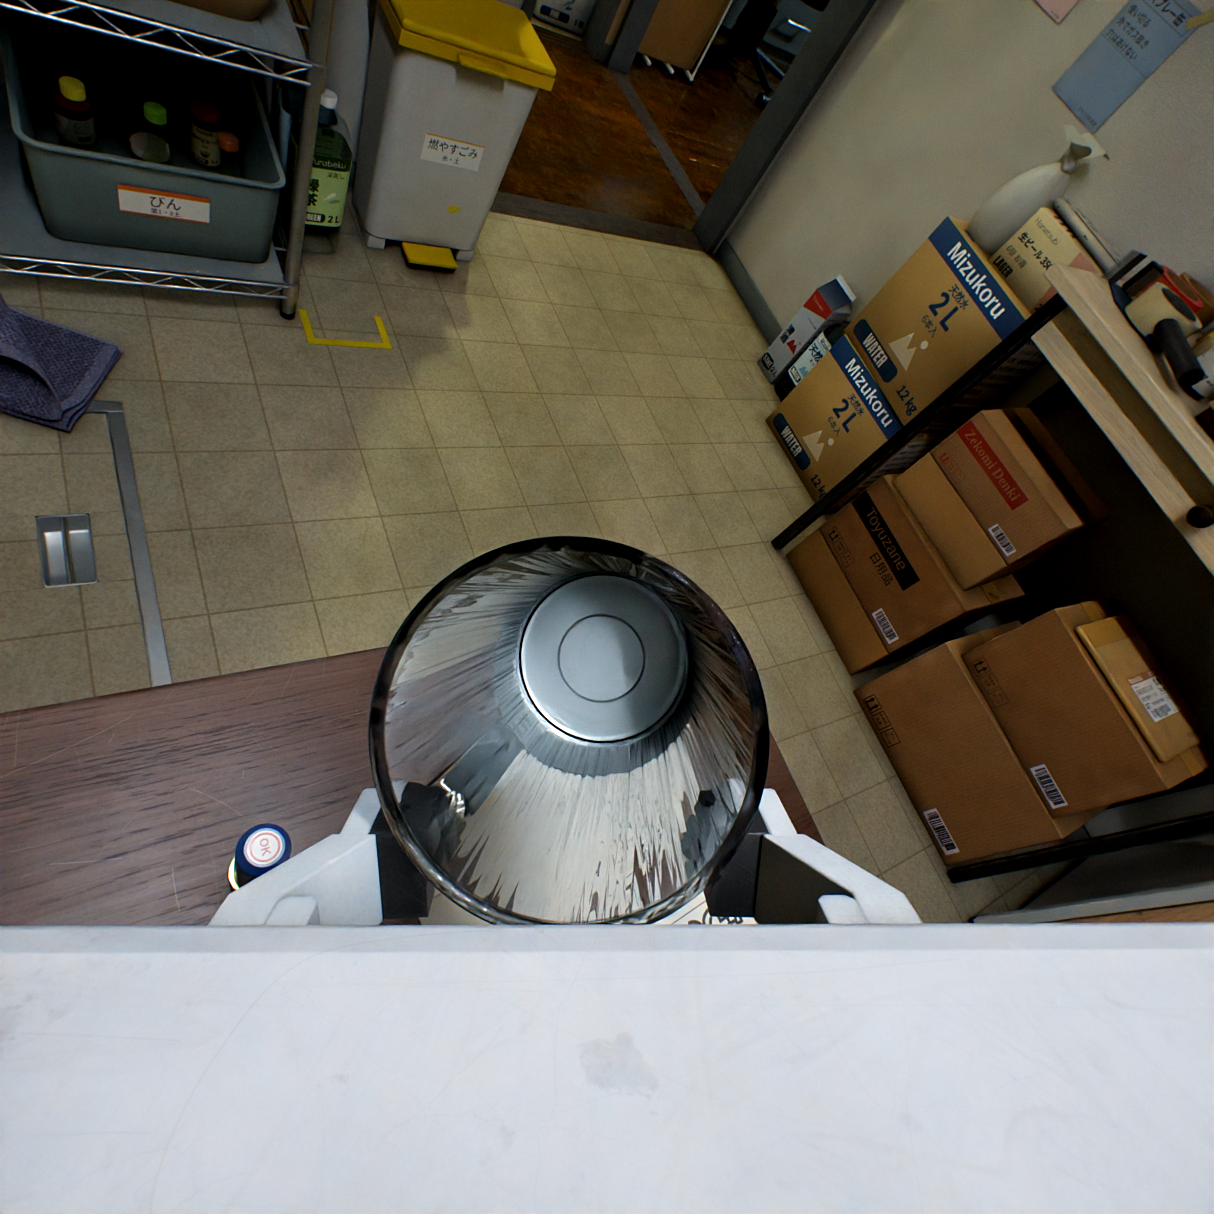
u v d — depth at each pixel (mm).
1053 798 1262
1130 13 1359
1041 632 1254
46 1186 59
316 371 1354
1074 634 1219
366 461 1304
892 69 1757
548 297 1800
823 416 1813
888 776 1509
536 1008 76
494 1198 58
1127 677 1200
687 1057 71
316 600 1130
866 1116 65
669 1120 65
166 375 1206
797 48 3628
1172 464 1047
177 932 86
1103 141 1422
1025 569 1655
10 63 1057
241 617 1064
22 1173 59
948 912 1399
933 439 1693
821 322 1903
